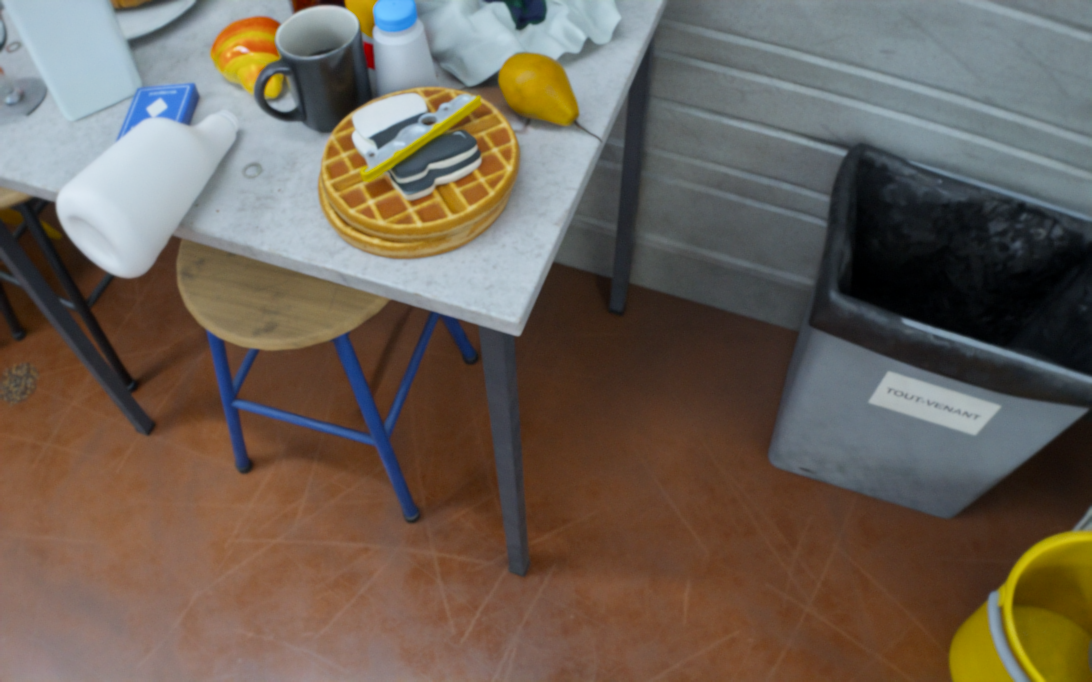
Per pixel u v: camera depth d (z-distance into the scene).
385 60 0.784
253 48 0.832
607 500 1.425
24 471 1.472
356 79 0.785
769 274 1.489
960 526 1.377
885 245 1.220
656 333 1.592
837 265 1.035
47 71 0.793
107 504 1.437
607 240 1.573
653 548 1.380
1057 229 1.098
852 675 1.260
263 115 0.843
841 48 1.072
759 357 1.560
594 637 1.308
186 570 1.375
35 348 1.613
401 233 0.714
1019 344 1.191
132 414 1.441
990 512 1.387
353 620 1.330
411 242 0.727
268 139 0.824
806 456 1.370
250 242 0.756
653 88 1.247
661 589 1.345
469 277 0.729
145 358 1.593
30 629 1.320
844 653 1.278
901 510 1.397
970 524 1.378
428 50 0.801
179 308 1.651
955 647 1.243
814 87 1.148
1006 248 1.150
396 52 0.774
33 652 1.299
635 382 1.539
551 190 0.777
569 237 1.605
